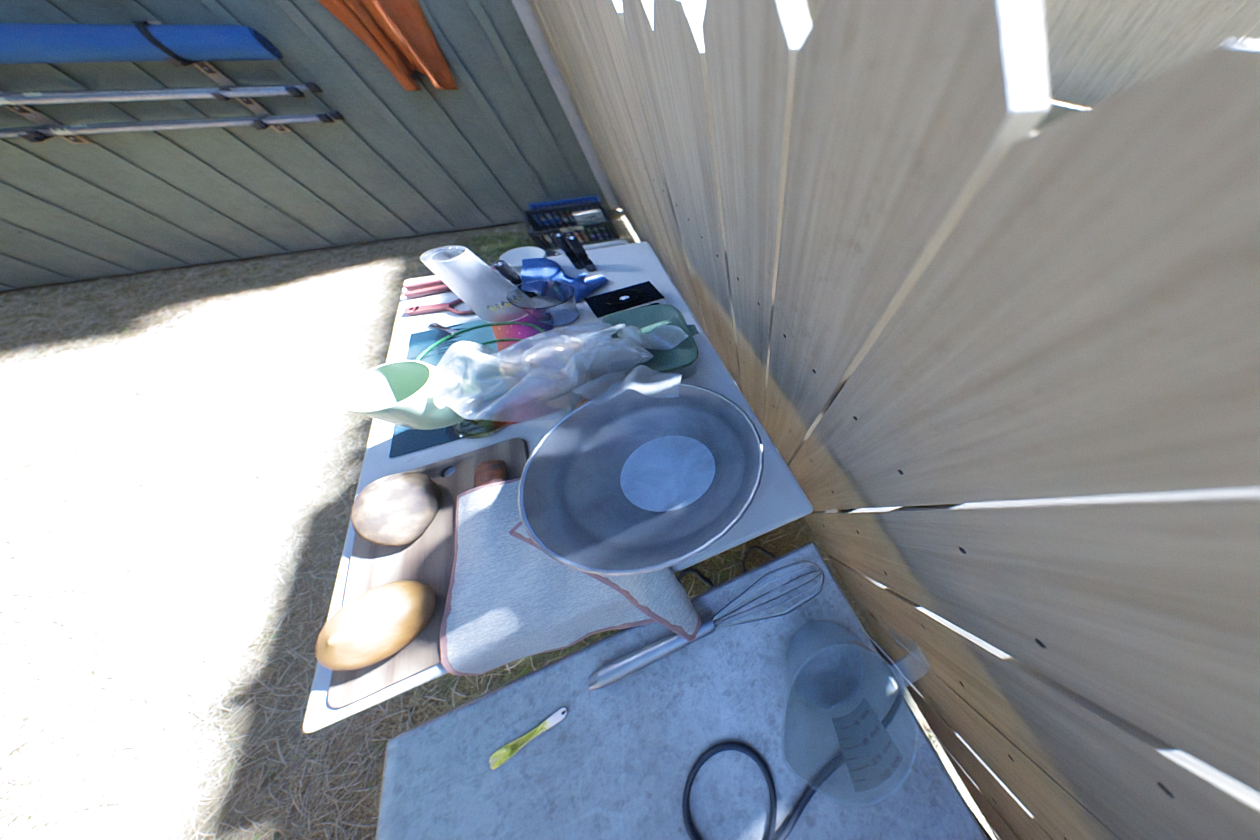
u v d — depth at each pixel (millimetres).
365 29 1211
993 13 94
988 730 379
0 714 698
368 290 1622
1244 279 77
